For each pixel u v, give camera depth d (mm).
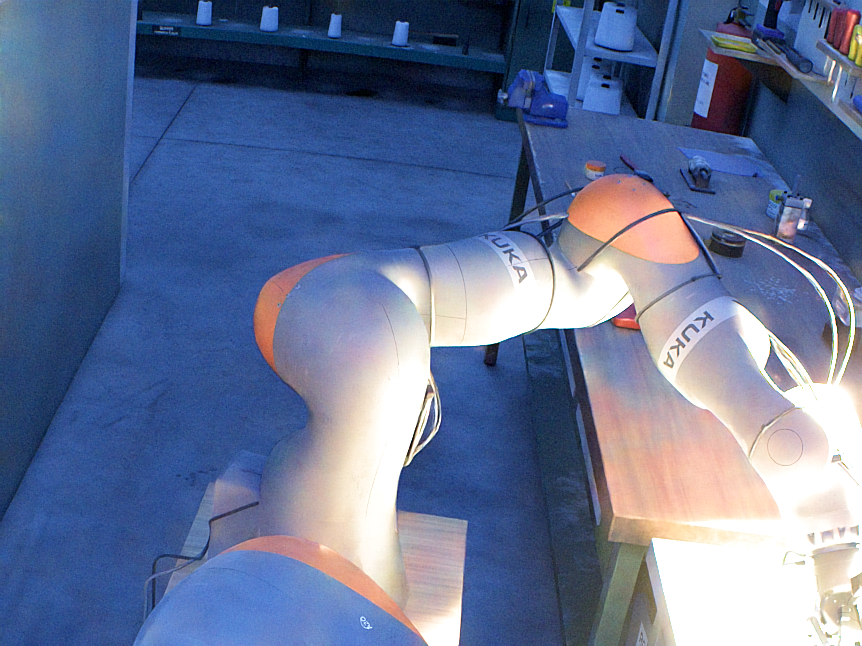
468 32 7163
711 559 1818
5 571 3057
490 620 3149
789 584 1793
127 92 3994
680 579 1766
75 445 3555
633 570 1977
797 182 2915
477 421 3954
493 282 1526
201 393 3880
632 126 3718
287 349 1455
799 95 3404
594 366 2279
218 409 3813
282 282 1482
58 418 3663
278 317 1461
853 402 2325
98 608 2990
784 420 1457
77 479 3417
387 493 1577
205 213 5119
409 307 1451
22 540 3166
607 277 1644
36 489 3355
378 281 1451
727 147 3696
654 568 1806
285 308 1454
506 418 3995
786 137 3504
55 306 3491
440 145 6292
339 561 1031
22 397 3270
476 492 3617
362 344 1409
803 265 2911
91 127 3570
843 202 3027
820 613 1502
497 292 1530
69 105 3264
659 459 2033
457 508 3537
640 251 1571
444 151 6215
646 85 5520
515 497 3623
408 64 7290
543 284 1562
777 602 1753
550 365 3883
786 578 1805
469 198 5664
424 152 6158
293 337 1443
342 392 1433
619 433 2085
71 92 3260
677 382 1594
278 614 942
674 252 1568
